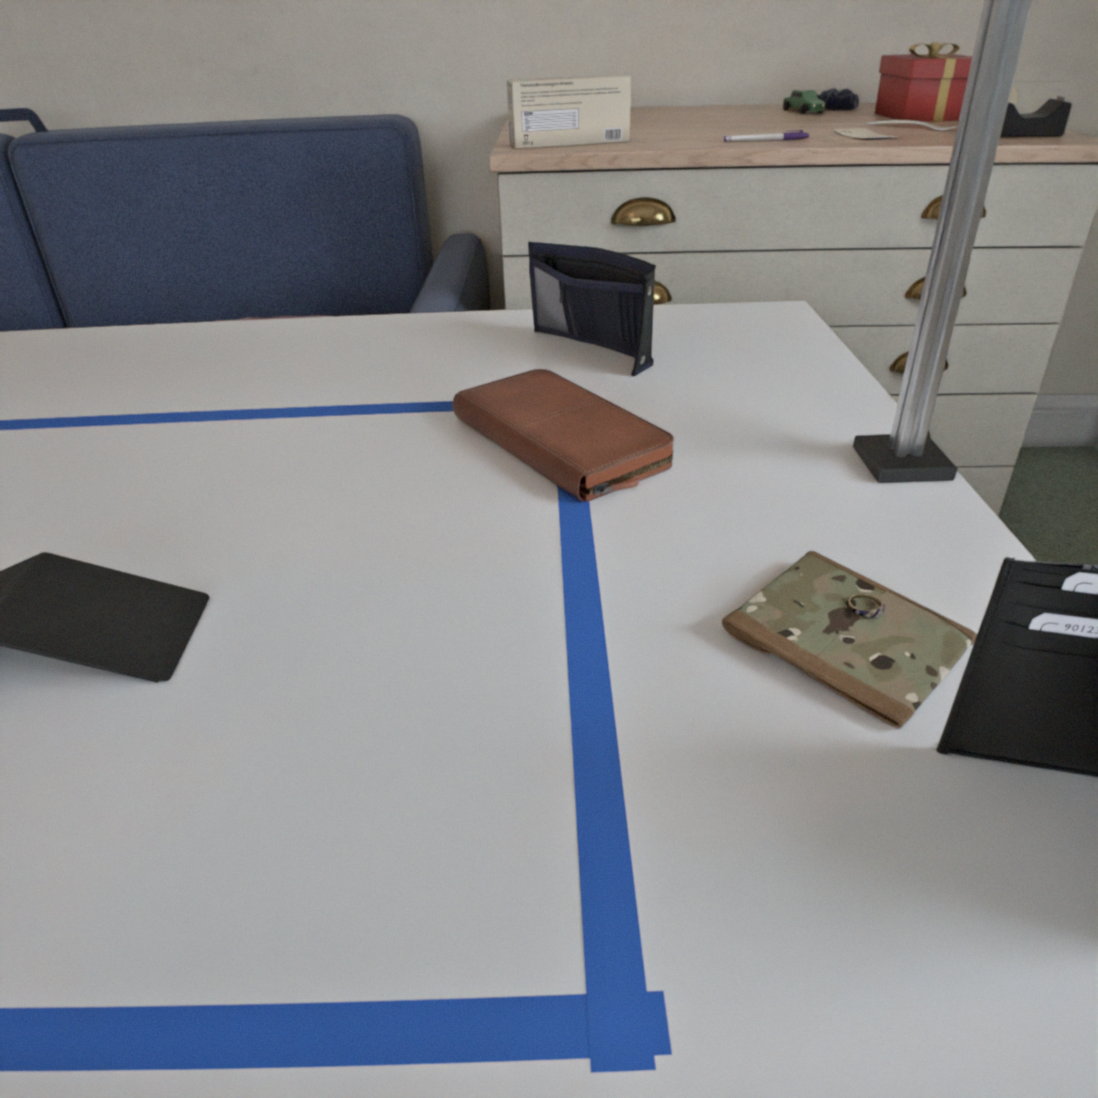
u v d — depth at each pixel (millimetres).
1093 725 361
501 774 394
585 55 1692
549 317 881
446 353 859
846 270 1337
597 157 1237
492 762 400
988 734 379
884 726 412
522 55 1693
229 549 563
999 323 1383
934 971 308
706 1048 288
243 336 923
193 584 530
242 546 565
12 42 1683
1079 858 345
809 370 795
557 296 853
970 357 1417
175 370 843
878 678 429
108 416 753
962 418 1484
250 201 1662
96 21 1662
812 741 405
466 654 467
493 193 1850
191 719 429
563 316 867
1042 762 380
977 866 344
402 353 863
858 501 592
